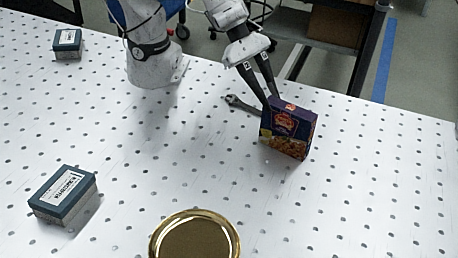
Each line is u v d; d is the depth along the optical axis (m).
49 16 2.864
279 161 0.987
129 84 1.196
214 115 1.109
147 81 1.173
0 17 1.466
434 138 1.094
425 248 0.821
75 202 0.810
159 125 1.061
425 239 0.838
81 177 0.840
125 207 0.851
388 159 1.018
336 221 0.858
